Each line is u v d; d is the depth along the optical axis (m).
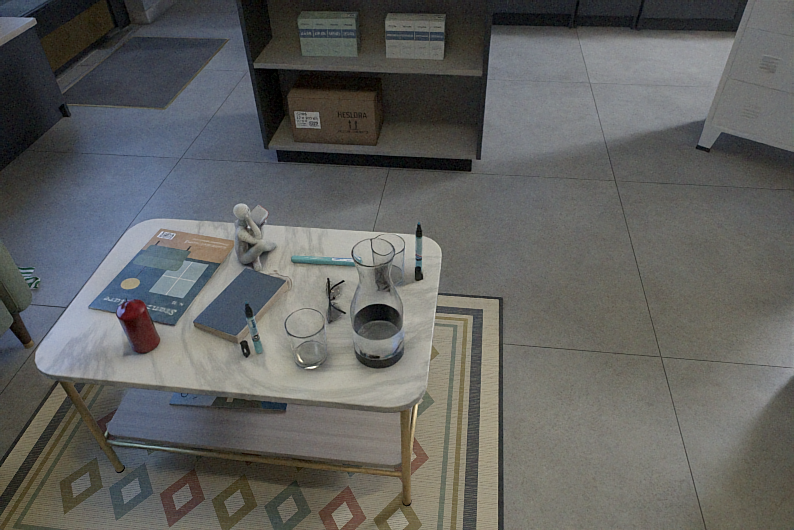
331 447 1.309
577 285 1.894
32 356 1.720
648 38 3.428
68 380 1.134
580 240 2.064
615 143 2.551
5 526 1.338
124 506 1.368
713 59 3.188
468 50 2.227
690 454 1.441
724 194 2.251
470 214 2.191
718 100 2.345
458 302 1.842
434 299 1.259
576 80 3.029
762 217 2.139
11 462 1.459
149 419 1.374
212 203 2.279
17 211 2.267
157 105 2.909
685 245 2.031
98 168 2.489
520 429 1.503
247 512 1.351
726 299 1.833
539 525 1.319
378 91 2.337
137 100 2.955
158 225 1.476
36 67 2.606
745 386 1.588
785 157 2.438
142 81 3.123
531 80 3.040
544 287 1.891
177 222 1.484
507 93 2.934
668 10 3.407
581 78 3.045
